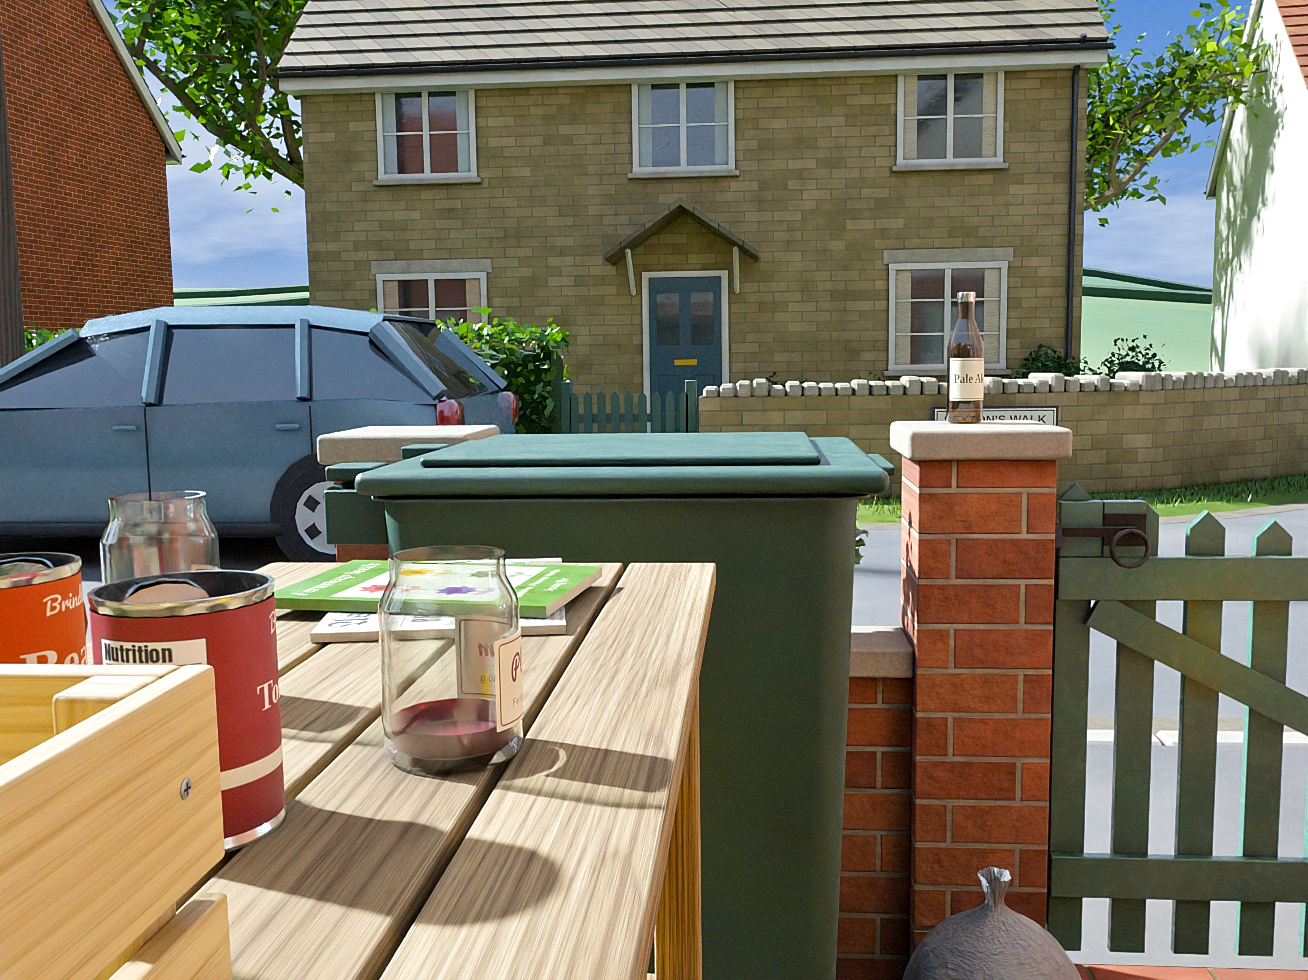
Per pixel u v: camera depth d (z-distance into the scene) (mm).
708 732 1333
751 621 1309
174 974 299
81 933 258
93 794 263
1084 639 2036
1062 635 2038
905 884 2045
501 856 486
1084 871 2060
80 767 258
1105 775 3139
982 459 1892
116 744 272
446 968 397
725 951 1371
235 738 493
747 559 1299
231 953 409
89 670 317
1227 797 2973
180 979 302
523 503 1311
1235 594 1984
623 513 1303
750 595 1305
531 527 1314
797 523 1289
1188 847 2061
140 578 532
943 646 1947
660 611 948
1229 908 2384
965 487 1915
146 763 286
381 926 427
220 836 325
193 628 479
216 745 323
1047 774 1957
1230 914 2359
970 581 1932
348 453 1975
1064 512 1993
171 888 297
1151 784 3069
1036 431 1878
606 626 898
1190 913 2074
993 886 1692
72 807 255
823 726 1322
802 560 1294
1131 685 2038
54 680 315
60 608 562
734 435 1651
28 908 239
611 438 1626
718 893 1361
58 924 249
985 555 1925
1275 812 2042
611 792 556
